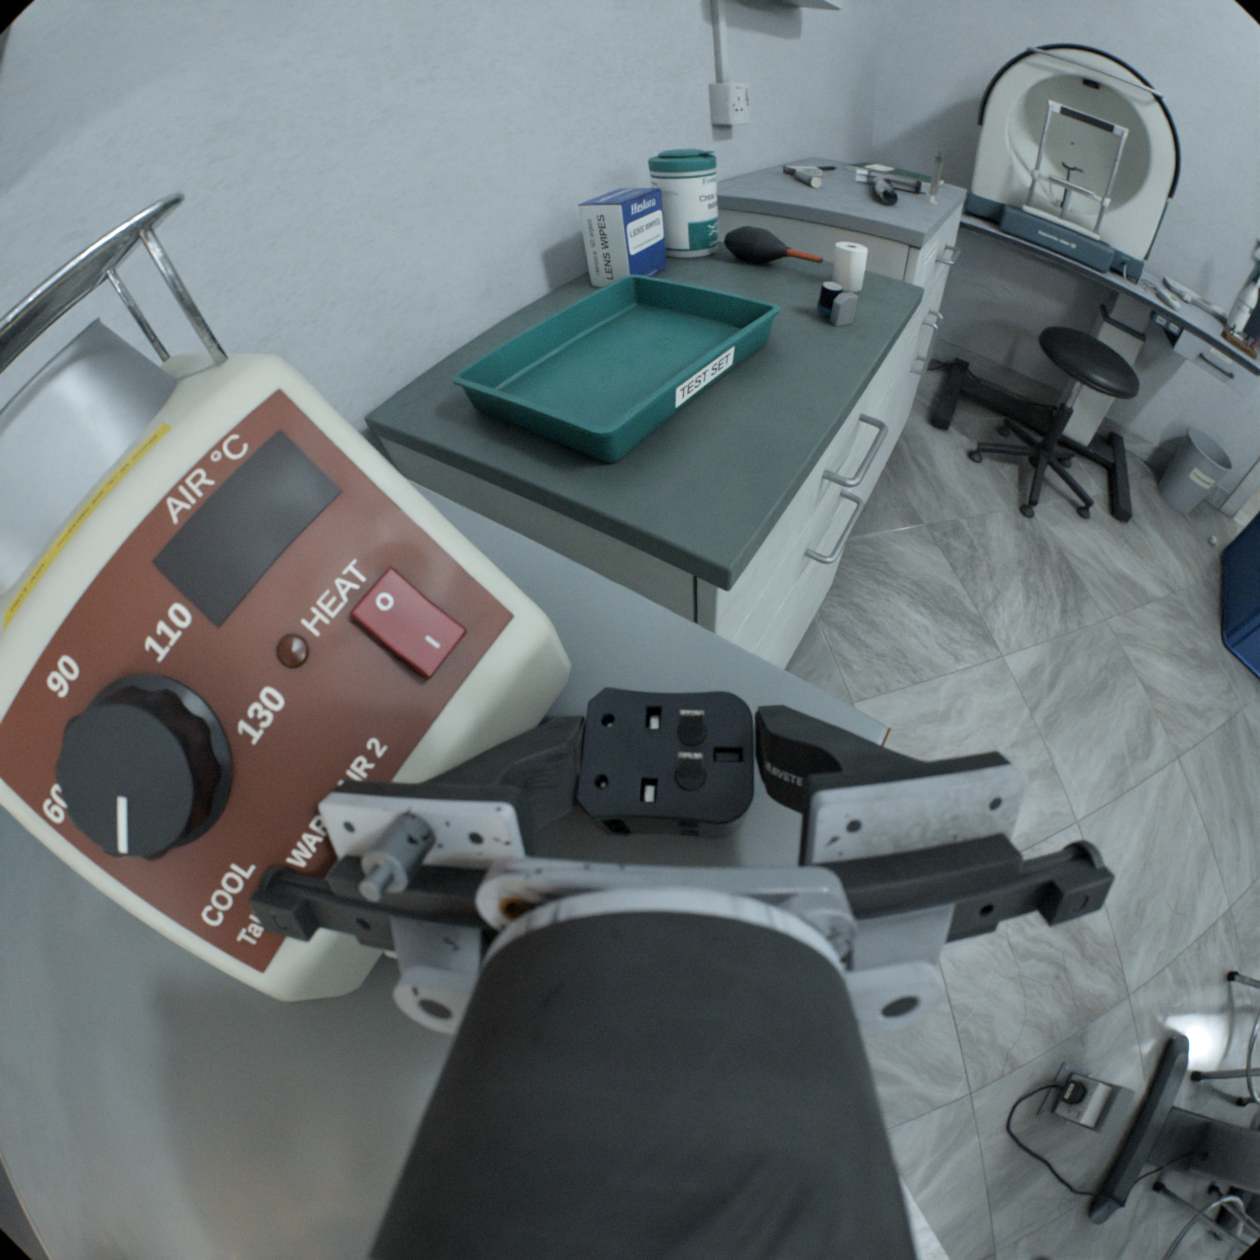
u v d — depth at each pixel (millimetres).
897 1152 563
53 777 66
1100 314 1060
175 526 88
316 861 104
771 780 135
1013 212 848
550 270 600
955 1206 459
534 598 216
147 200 192
